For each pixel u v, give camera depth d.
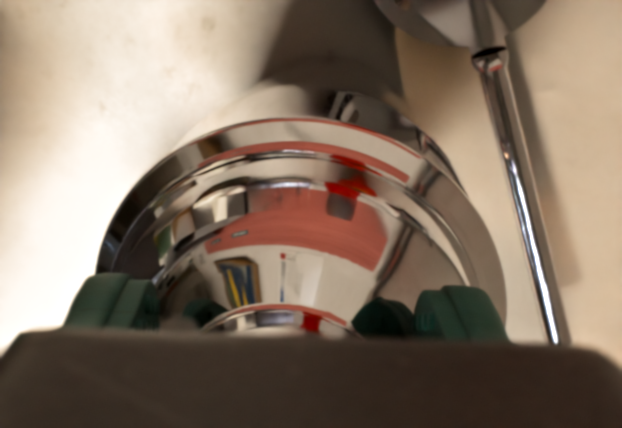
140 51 0.310
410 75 0.308
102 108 0.319
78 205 0.334
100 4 0.305
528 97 0.309
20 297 0.351
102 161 0.327
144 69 0.312
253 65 0.310
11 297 0.351
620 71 0.303
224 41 0.307
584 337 0.343
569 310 0.339
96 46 0.310
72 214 0.335
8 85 0.317
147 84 0.314
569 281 0.334
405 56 0.306
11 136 0.325
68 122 0.322
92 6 0.305
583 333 0.342
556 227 0.326
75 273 0.345
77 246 0.340
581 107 0.309
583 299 0.337
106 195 0.332
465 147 0.317
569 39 0.300
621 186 0.319
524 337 0.345
